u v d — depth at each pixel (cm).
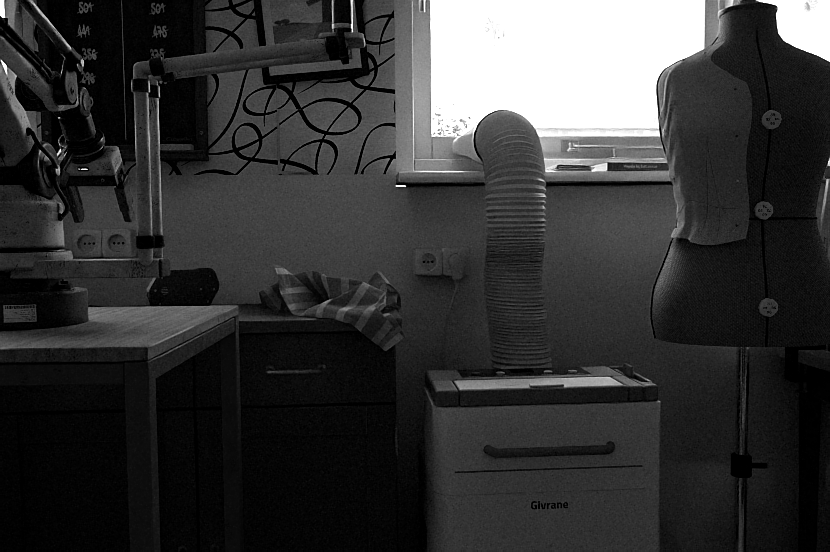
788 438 199.2
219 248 185.4
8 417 149.1
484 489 143.4
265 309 171.4
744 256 153.2
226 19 184.4
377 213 187.8
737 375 164.5
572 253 192.1
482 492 143.4
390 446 155.2
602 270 192.9
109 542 152.7
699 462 197.7
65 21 180.5
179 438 151.8
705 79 153.1
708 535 199.0
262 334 152.0
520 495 144.0
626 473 145.3
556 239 191.6
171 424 151.6
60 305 108.2
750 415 198.1
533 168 165.4
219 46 184.6
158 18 182.1
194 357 153.1
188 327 106.4
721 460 198.2
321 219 186.9
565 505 144.7
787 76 151.3
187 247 184.8
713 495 198.5
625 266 193.3
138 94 105.0
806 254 153.6
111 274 107.4
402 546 193.0
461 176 181.1
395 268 188.9
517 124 170.6
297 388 153.1
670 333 158.9
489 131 171.7
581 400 144.3
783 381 198.3
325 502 155.6
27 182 108.1
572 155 200.8
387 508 155.8
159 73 105.4
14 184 108.2
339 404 155.4
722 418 197.6
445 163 193.4
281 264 186.7
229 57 106.2
